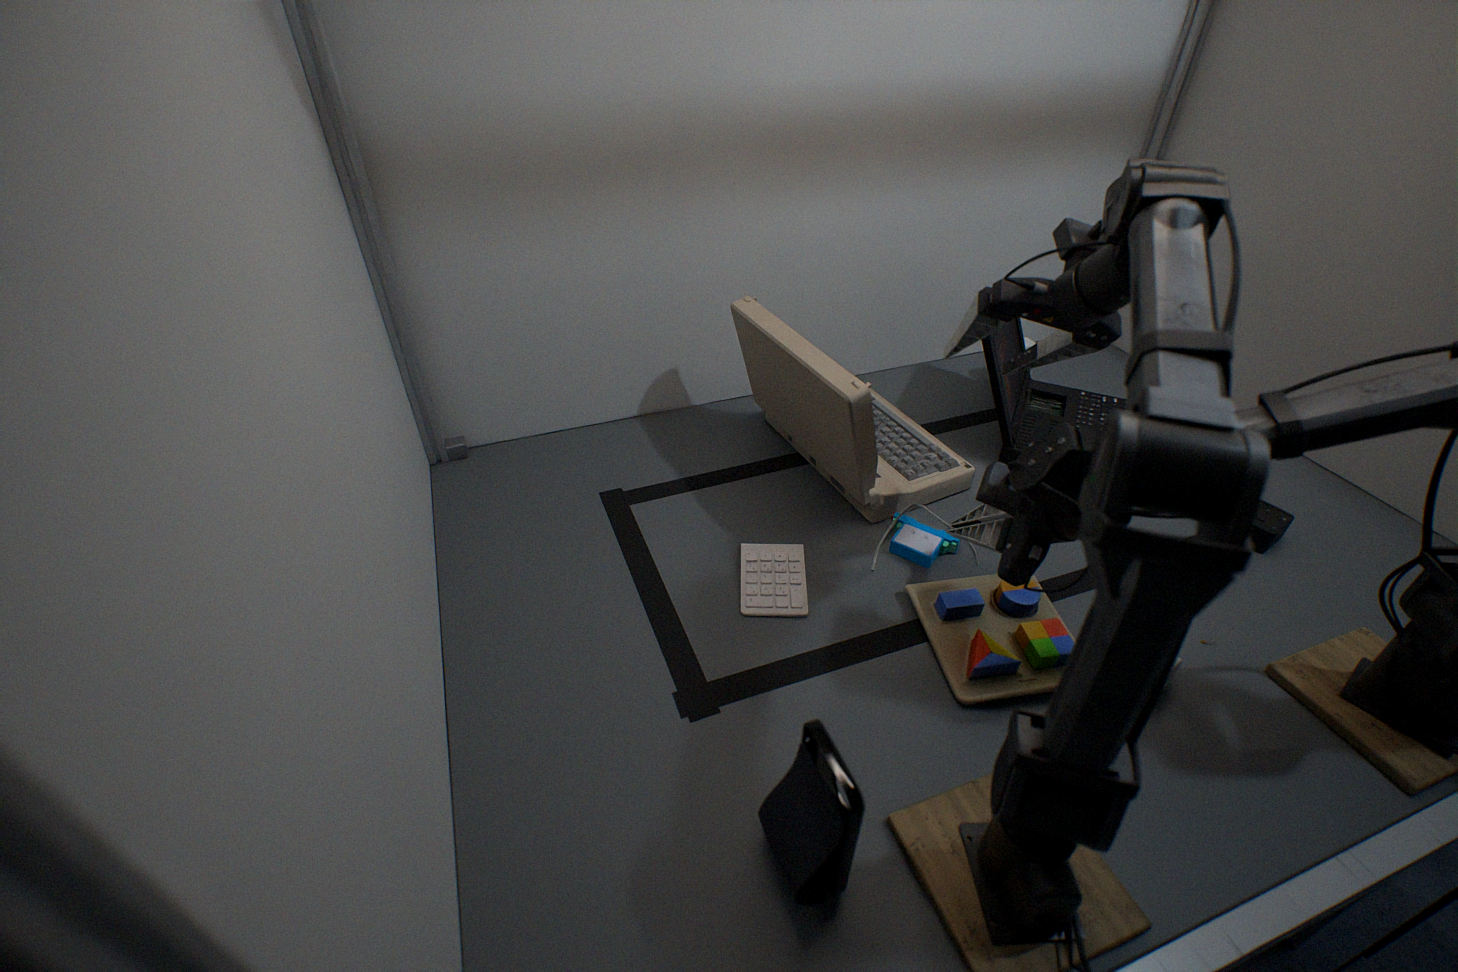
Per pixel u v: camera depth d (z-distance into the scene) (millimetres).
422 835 551
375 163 894
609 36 905
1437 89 928
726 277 1160
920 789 712
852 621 886
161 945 163
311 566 429
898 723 772
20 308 212
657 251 1092
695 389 1266
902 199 1192
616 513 1044
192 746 252
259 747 305
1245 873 652
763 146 1057
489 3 841
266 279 470
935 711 784
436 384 1090
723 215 1097
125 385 262
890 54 1045
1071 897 552
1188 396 444
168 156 351
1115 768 521
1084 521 460
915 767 731
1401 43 953
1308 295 1124
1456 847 1521
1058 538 730
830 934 608
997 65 1115
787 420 1106
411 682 636
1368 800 709
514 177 960
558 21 876
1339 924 1399
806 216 1148
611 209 1031
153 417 277
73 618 204
